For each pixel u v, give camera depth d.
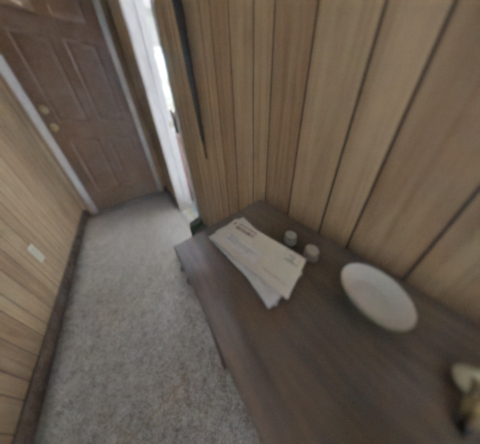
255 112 0.444
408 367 0.187
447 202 0.215
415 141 0.220
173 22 0.646
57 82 1.487
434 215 0.229
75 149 1.720
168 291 1.127
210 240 0.379
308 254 0.315
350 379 0.179
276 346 0.206
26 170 1.225
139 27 1.228
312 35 0.276
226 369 0.779
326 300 0.254
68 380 0.757
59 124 1.580
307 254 0.317
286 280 0.275
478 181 0.190
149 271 1.273
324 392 0.171
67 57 1.476
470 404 0.152
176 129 1.911
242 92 0.460
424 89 0.199
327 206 0.361
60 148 1.638
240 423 0.643
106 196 2.053
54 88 1.486
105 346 0.866
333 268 0.305
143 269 1.291
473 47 0.165
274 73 0.358
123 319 0.978
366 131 0.260
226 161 0.672
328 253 0.337
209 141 0.740
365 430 0.151
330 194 0.346
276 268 0.296
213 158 0.766
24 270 0.876
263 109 0.418
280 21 0.311
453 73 0.179
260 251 0.333
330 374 0.183
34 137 1.502
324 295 0.261
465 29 0.166
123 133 1.952
